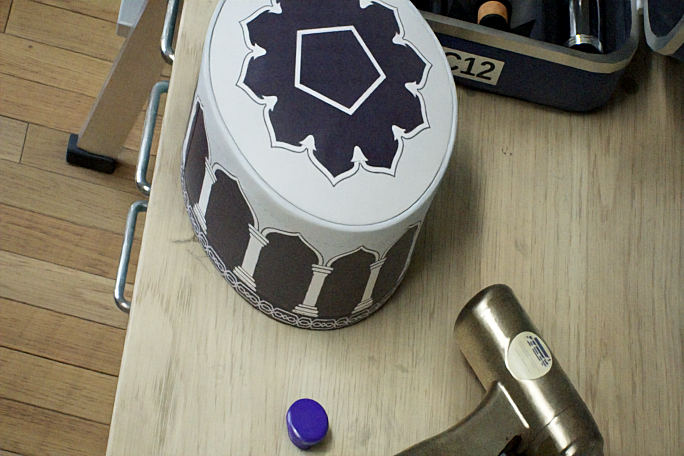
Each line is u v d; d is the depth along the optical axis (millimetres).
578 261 1214
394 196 1073
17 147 2214
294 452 1084
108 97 2130
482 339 1111
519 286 1190
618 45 1259
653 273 1225
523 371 1098
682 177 1276
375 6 1139
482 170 1233
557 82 1250
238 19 1110
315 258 1077
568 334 1180
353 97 1091
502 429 1090
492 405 1096
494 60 1238
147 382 1084
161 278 1124
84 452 2023
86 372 2077
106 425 2048
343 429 1101
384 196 1070
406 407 1120
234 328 1119
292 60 1094
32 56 2291
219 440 1076
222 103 1077
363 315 1138
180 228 1147
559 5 1281
